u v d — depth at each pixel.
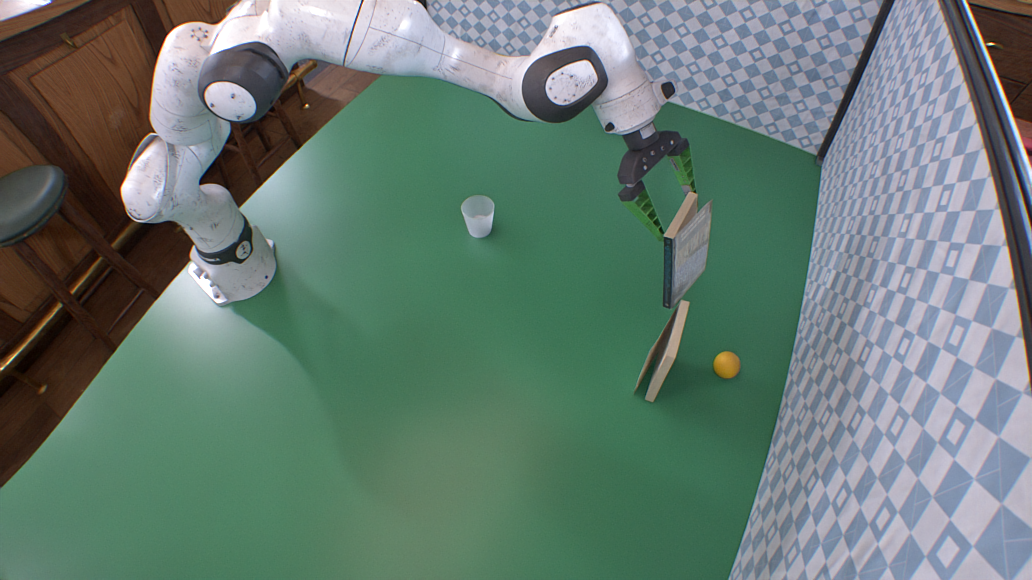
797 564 0.521
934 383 0.394
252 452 0.852
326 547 0.766
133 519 0.765
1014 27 1.784
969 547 0.265
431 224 1.145
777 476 0.745
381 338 0.986
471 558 0.764
